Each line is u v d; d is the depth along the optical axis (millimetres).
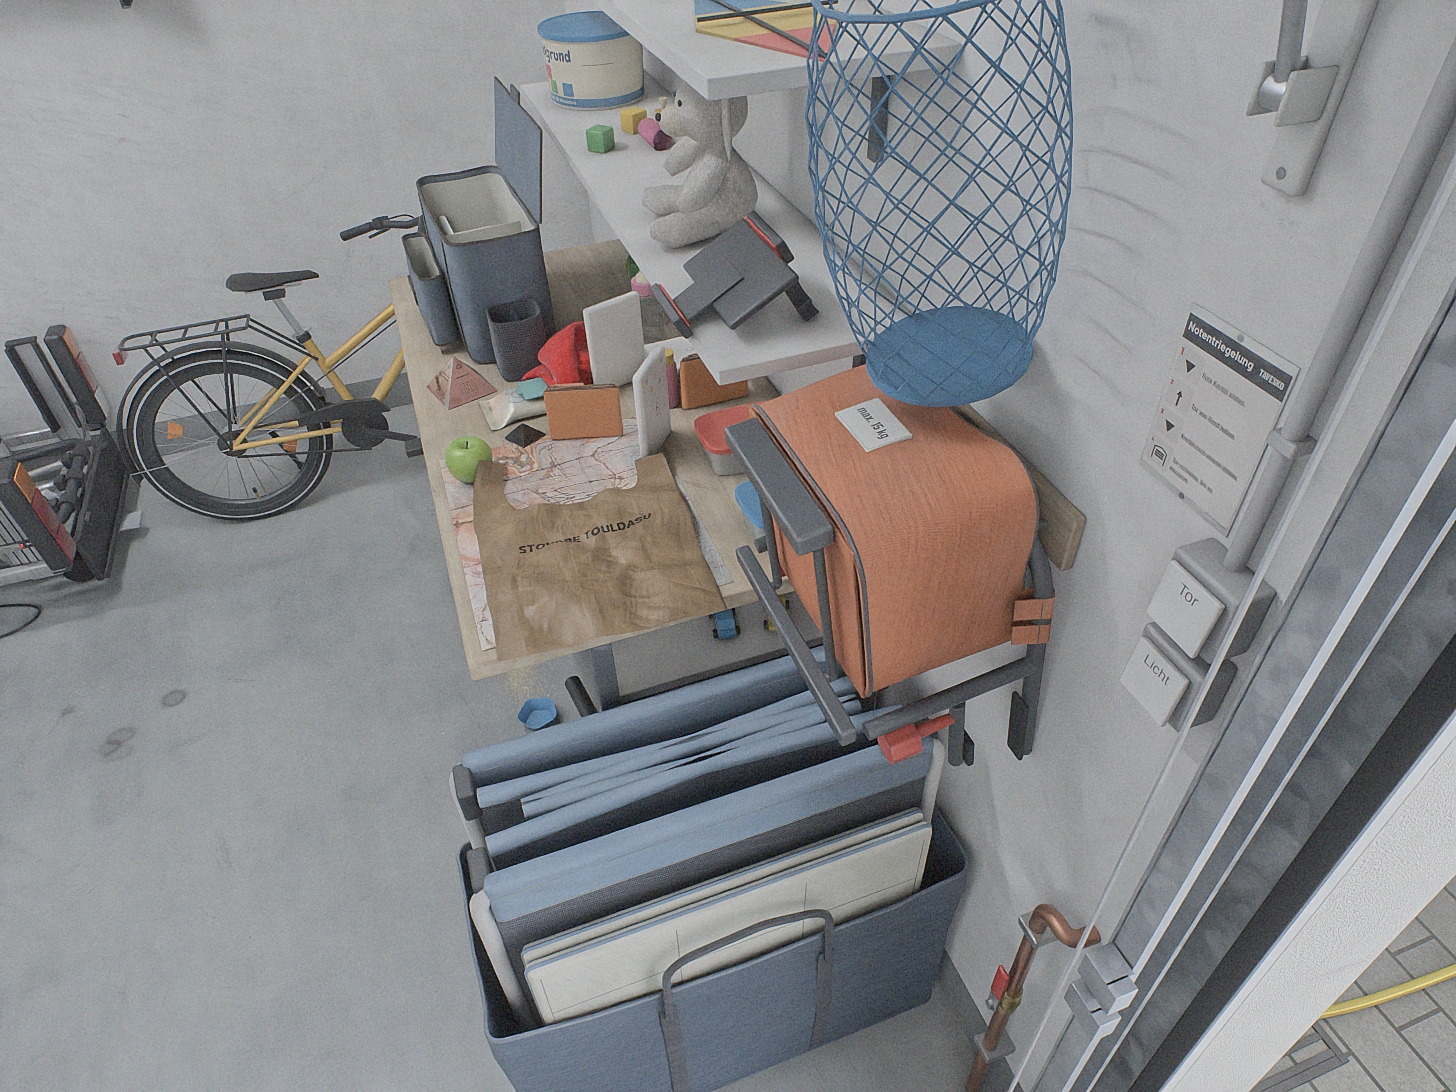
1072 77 795
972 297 1023
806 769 1207
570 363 1641
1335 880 769
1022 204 889
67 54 2283
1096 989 883
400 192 2742
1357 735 681
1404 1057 1567
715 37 968
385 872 1875
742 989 1333
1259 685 634
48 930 1804
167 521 2735
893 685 1528
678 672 1436
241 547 2638
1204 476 762
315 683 2253
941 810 1467
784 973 1350
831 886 1263
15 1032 1664
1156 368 787
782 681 1345
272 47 2417
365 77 2530
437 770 2055
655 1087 1436
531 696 2203
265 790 2029
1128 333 808
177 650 2348
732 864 1269
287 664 2301
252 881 1869
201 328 2786
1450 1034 1592
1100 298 830
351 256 2806
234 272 2721
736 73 869
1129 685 842
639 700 1301
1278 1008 1013
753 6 1053
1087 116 790
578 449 1573
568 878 1129
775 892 1217
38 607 2469
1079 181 818
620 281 2041
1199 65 671
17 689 2266
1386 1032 1597
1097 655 969
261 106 2489
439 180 1892
